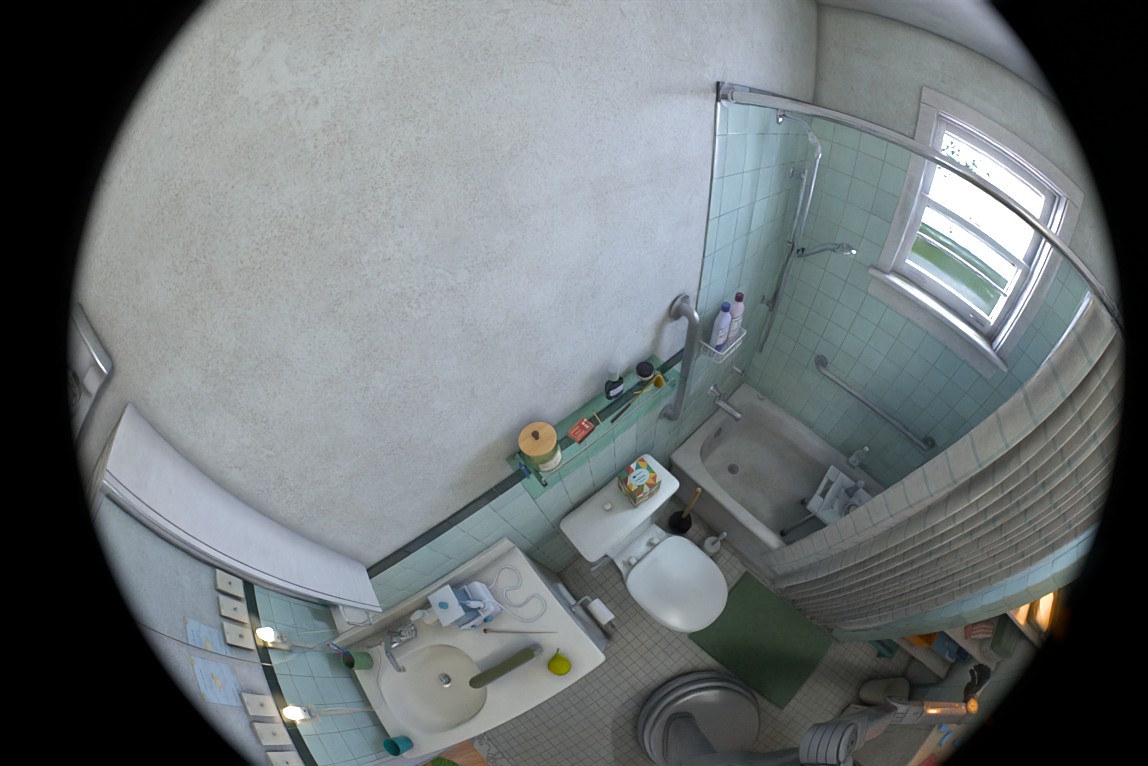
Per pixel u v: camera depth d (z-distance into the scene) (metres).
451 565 0.828
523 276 0.500
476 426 0.608
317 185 0.232
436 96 0.264
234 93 0.096
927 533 0.485
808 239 1.161
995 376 0.596
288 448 0.339
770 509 1.644
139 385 0.108
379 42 0.179
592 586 1.524
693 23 0.375
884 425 1.193
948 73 0.289
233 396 0.245
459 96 0.281
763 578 1.424
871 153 0.732
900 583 0.583
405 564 0.671
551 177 0.431
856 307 1.113
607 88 0.388
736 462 1.895
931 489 0.470
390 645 0.628
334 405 0.376
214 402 0.222
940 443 0.916
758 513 1.641
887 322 1.007
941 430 0.899
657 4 0.319
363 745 0.319
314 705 0.313
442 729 0.507
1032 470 0.187
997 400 0.601
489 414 0.616
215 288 0.185
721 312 0.974
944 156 0.245
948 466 0.427
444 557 0.777
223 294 0.196
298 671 0.386
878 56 0.467
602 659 0.713
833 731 0.224
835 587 0.856
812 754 0.201
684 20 0.363
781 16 0.455
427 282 0.397
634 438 1.176
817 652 1.018
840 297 1.162
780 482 1.751
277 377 0.292
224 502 0.242
